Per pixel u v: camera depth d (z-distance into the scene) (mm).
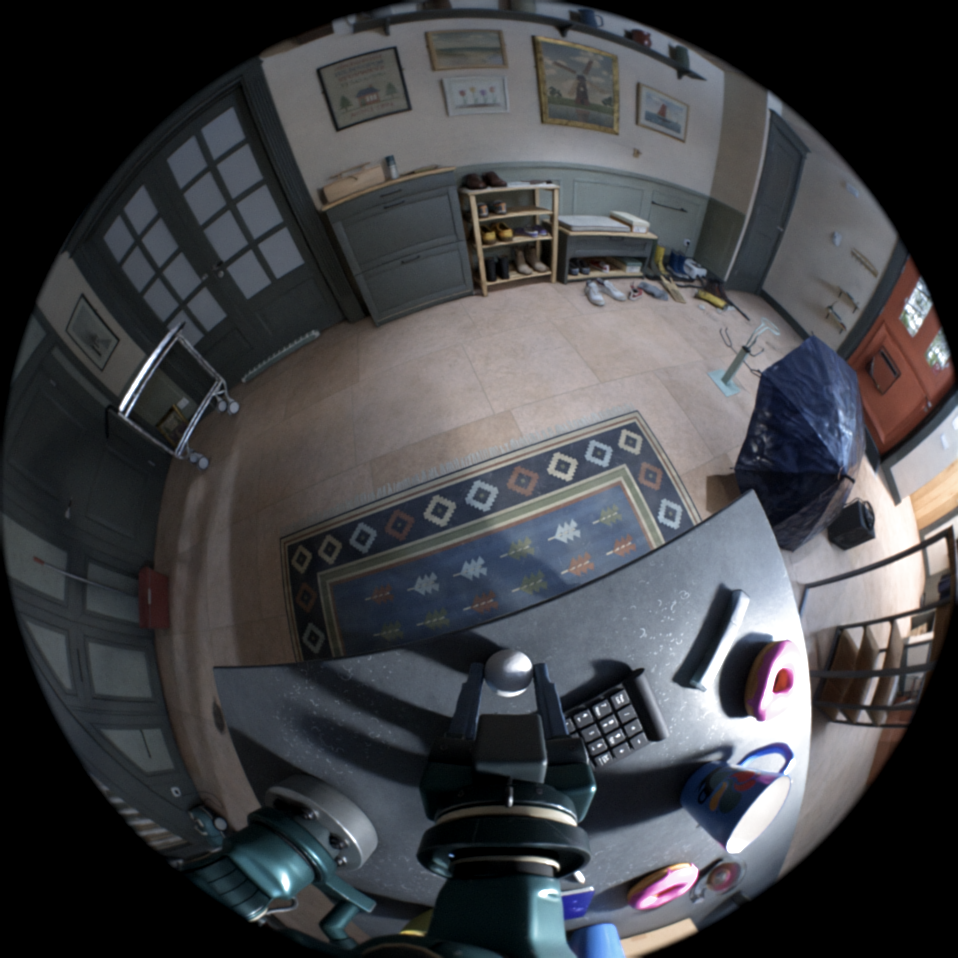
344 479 1257
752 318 1553
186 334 1169
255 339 1624
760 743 123
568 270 1692
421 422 1330
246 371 1816
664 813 120
